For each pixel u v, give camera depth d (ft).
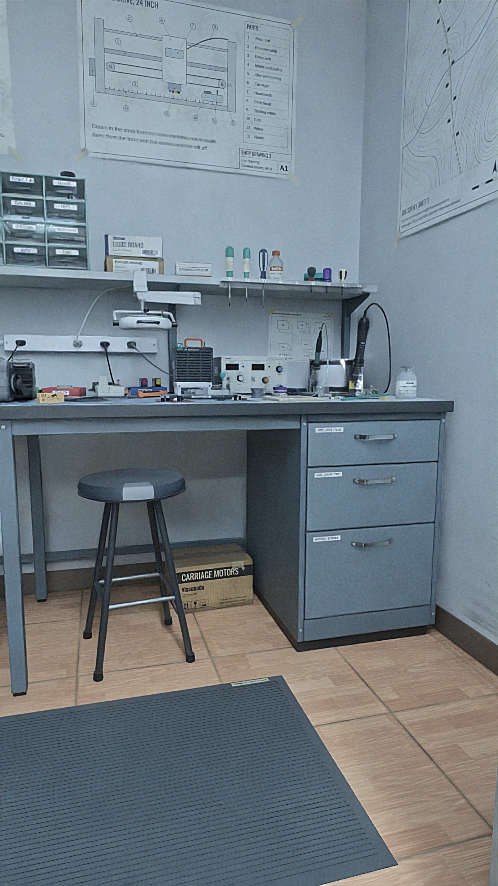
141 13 6.697
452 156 5.762
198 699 4.944
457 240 5.756
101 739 4.402
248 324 7.591
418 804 3.763
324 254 7.744
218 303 7.442
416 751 4.290
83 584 7.448
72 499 7.282
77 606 6.920
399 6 6.656
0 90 6.419
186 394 5.700
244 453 7.831
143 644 5.960
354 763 4.156
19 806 3.723
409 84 6.479
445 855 3.366
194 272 6.646
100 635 5.268
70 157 6.720
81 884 3.158
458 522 5.902
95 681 5.240
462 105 5.576
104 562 7.510
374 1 7.221
